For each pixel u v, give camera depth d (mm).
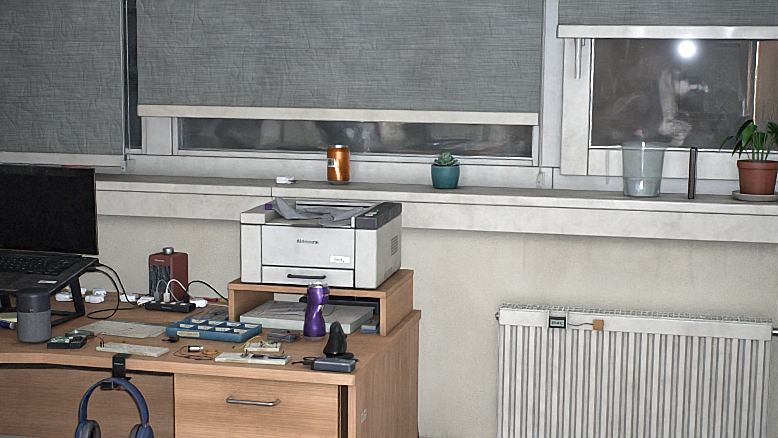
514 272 3433
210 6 3494
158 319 3260
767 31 3153
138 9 3545
